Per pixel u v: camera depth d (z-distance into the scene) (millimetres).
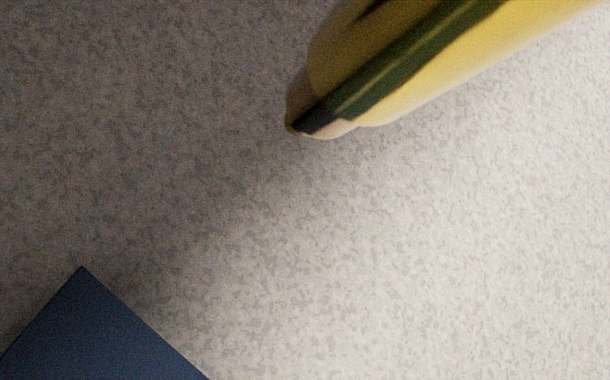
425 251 256
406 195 257
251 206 226
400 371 238
